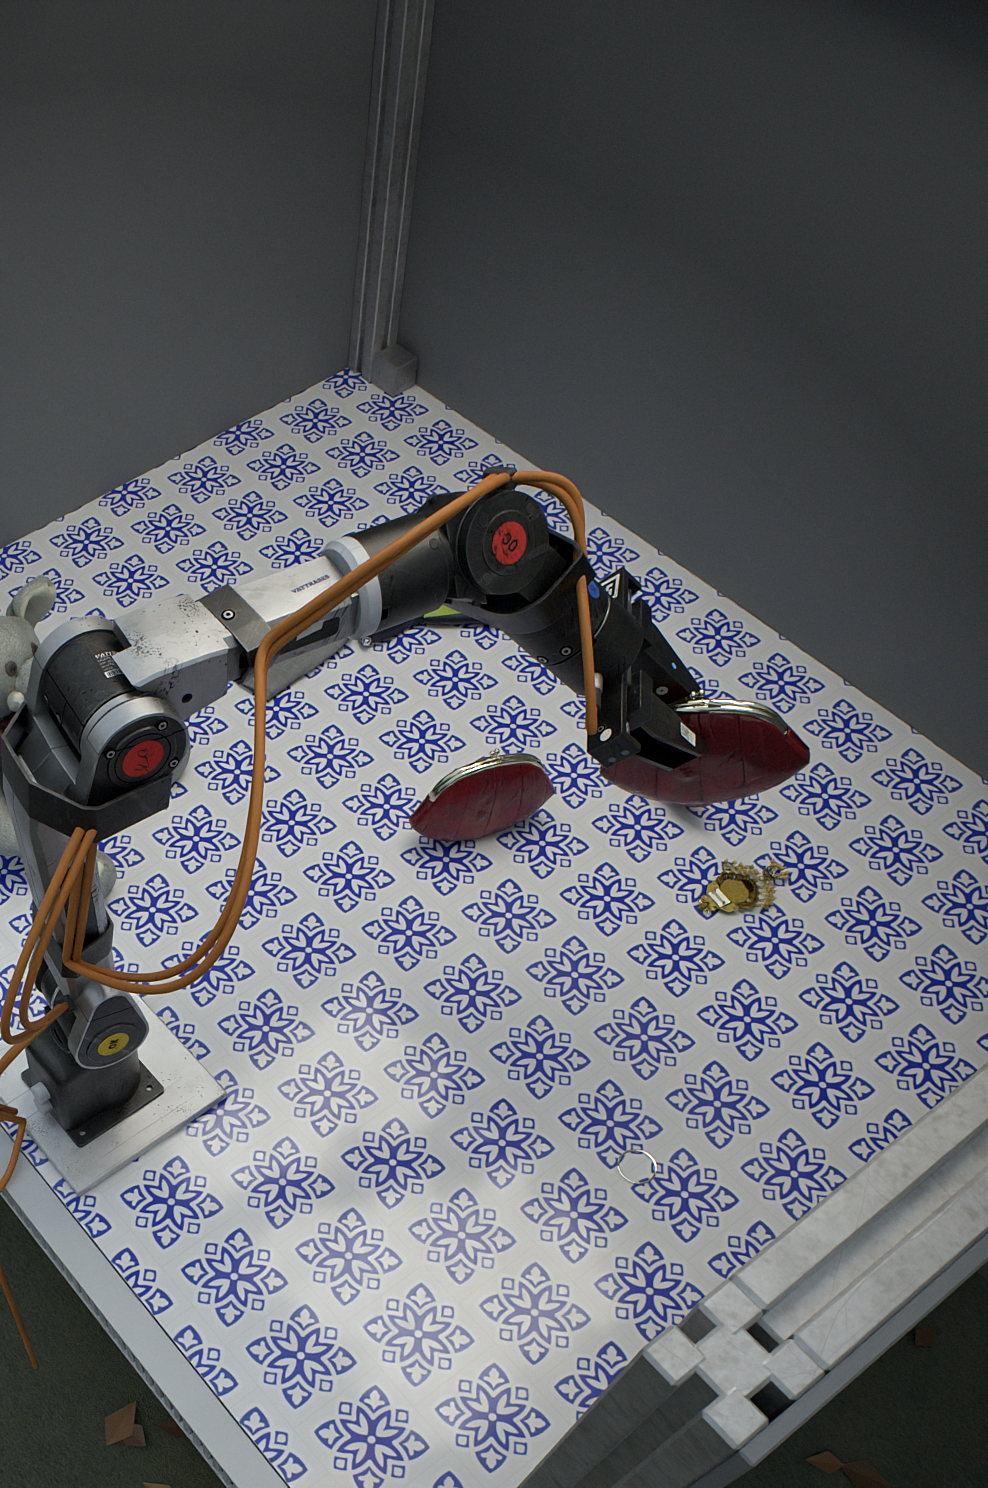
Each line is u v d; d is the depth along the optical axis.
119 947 1.207
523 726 1.297
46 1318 1.820
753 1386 0.393
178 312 1.378
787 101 1.030
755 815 1.228
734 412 1.232
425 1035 1.142
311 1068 1.135
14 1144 1.104
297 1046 1.146
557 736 1.288
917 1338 1.709
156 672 0.738
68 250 1.251
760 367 1.184
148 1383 1.062
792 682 1.301
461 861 1.226
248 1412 1.001
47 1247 1.103
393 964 1.178
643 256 1.216
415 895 1.211
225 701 1.339
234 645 0.753
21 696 1.138
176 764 0.776
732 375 1.211
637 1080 1.108
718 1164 1.068
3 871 1.257
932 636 1.193
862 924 1.164
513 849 1.228
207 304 1.392
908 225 1.009
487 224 1.340
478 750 1.286
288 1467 0.980
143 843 1.261
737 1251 1.032
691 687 0.896
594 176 1.210
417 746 1.294
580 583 0.791
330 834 1.251
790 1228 0.416
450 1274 1.041
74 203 1.219
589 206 1.232
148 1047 1.146
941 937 1.152
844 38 0.969
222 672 0.758
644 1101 1.098
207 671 0.752
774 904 1.180
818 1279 0.416
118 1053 1.020
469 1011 1.150
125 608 1.411
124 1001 0.965
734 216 1.122
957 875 1.181
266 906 1.217
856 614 1.246
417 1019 1.150
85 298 1.300
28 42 1.087
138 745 0.749
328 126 1.317
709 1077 1.105
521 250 1.325
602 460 1.393
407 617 0.787
